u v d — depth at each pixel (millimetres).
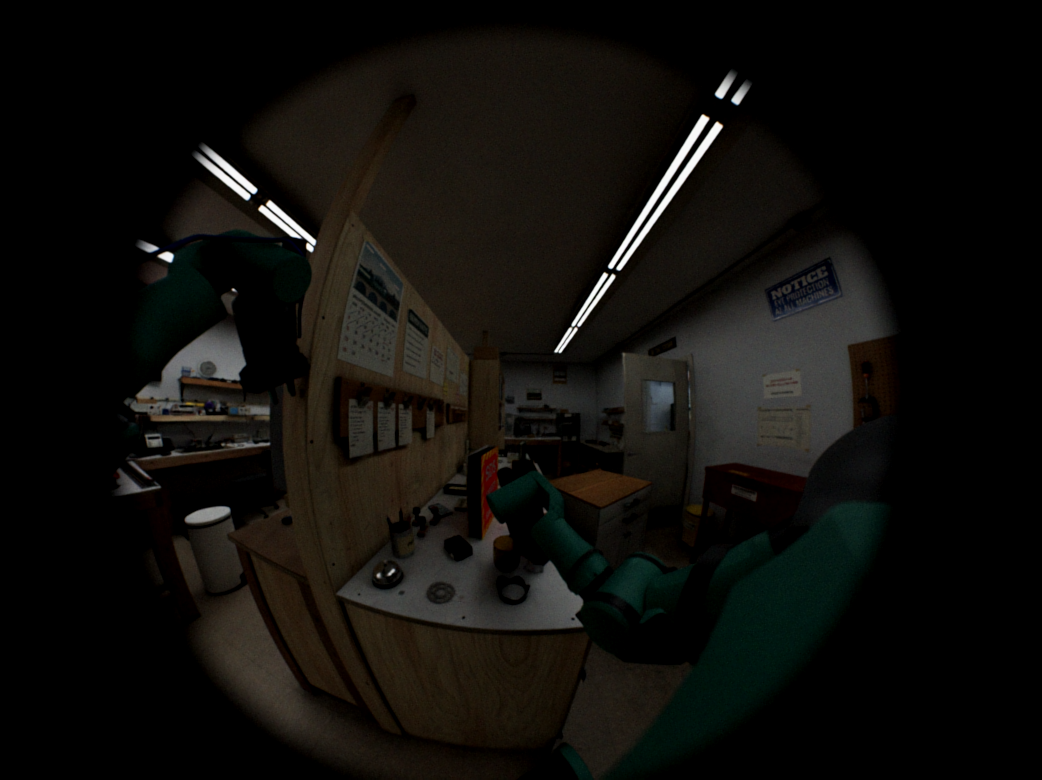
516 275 1725
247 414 1673
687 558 1297
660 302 1881
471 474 645
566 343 3316
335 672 337
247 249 107
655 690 435
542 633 293
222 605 471
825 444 580
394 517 617
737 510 920
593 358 4408
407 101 324
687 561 1261
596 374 4849
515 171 736
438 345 1052
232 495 1523
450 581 425
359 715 327
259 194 452
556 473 4491
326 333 346
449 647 310
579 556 247
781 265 718
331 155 473
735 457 1301
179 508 793
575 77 284
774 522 651
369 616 316
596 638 159
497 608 350
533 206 970
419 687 311
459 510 846
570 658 302
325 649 338
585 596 215
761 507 753
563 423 4386
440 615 318
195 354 1091
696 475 1765
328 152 454
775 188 393
